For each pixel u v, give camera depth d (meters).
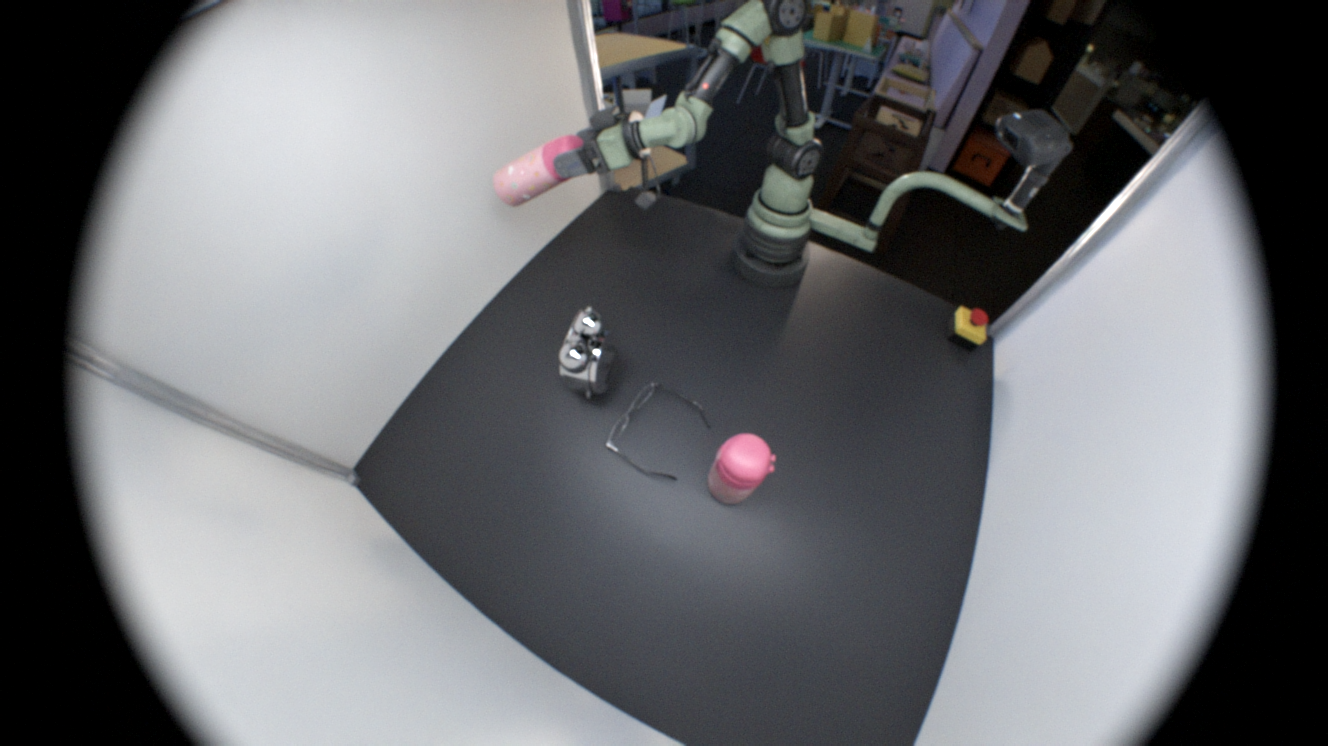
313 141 0.311
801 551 0.500
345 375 0.501
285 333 0.381
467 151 0.534
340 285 0.438
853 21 1.947
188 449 0.231
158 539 0.132
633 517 0.536
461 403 0.639
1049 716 0.198
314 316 0.416
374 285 0.494
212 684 0.095
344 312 0.461
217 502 0.220
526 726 0.265
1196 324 0.203
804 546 0.504
